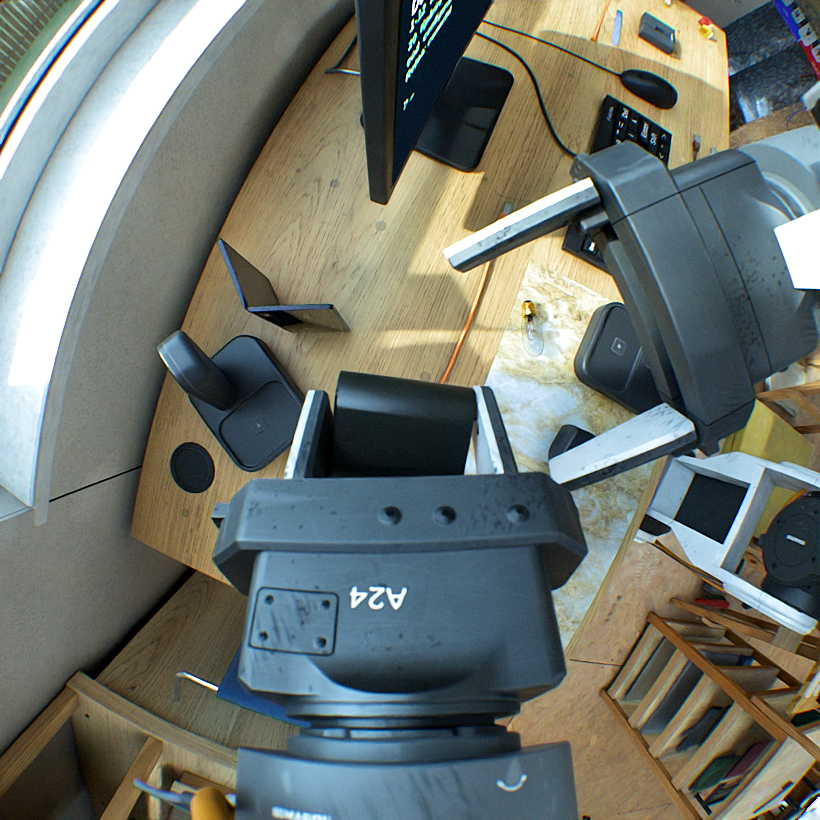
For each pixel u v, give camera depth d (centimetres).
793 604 27.8
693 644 111.2
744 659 108.2
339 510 11.3
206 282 46.0
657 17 45.9
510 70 45.9
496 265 48.1
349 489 11.8
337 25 43.7
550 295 48.5
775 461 125.1
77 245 25.8
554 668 8.2
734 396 11.5
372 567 10.3
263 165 45.2
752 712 68.8
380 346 48.0
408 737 6.9
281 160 45.3
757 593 32.3
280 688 7.9
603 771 144.7
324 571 10.2
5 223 22.8
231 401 42.8
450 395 16.6
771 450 124.5
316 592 9.7
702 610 117.4
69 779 30.7
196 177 36.5
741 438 123.4
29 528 26.9
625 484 51.1
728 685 83.0
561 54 46.0
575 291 48.7
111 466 41.1
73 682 34.4
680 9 45.9
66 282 26.0
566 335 49.0
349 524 11.0
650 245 11.0
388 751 6.5
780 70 64.7
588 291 48.8
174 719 40.6
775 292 10.3
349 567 10.3
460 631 9.0
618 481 51.0
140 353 40.7
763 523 126.9
